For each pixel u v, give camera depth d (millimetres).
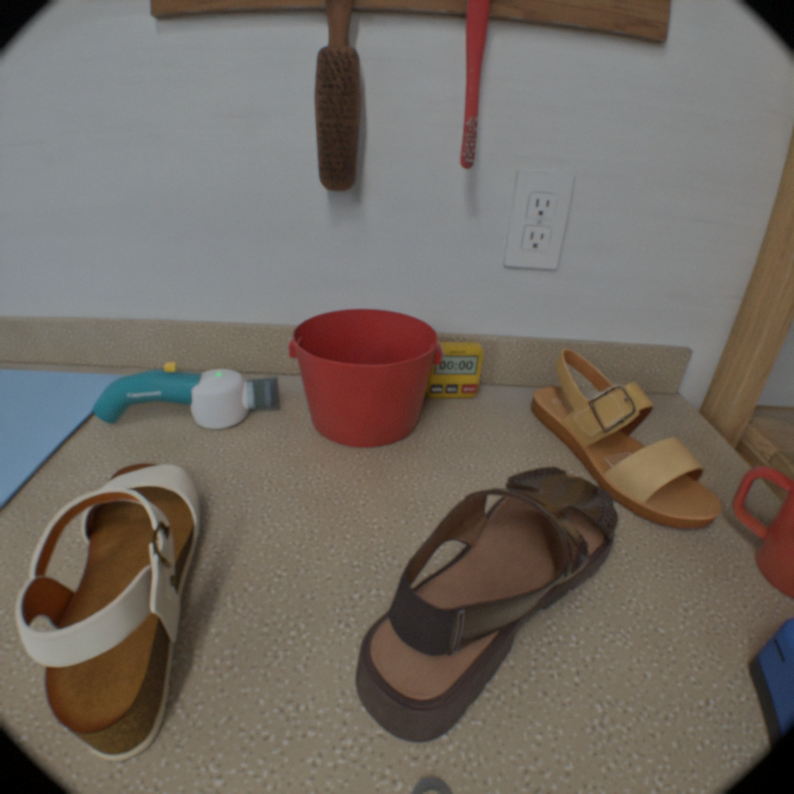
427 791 223
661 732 248
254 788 219
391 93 476
